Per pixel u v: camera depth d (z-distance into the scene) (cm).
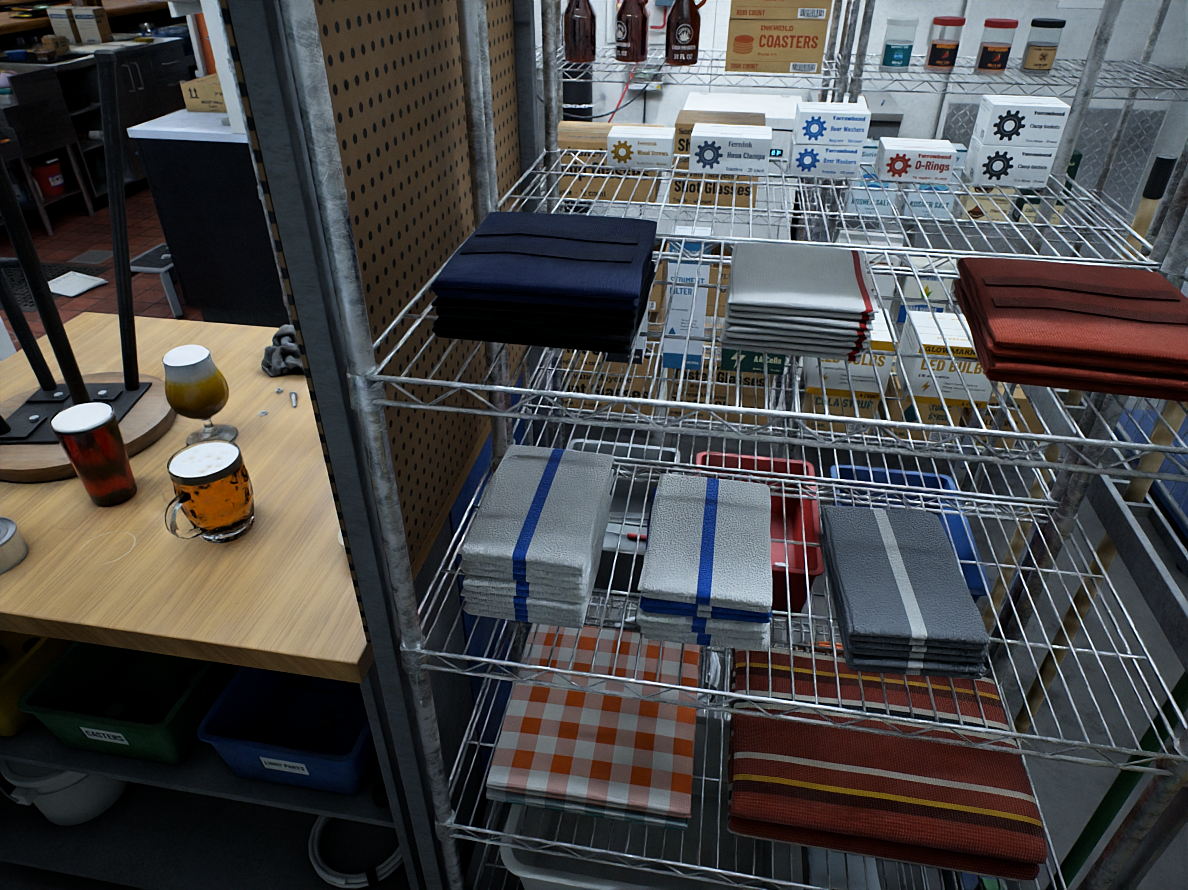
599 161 236.3
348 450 80.5
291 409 148.9
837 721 119.9
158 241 484.7
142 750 131.0
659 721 124.6
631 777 116.6
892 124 367.7
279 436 141.2
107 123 127.1
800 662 130.4
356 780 125.9
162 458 135.4
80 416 118.0
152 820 162.9
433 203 103.7
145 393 146.6
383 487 81.5
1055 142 121.4
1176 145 395.9
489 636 164.2
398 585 89.3
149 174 344.6
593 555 101.3
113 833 160.6
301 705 142.9
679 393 71.2
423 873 127.9
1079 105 125.4
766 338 76.5
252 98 62.0
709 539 98.4
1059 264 85.0
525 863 140.9
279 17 60.1
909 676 127.9
